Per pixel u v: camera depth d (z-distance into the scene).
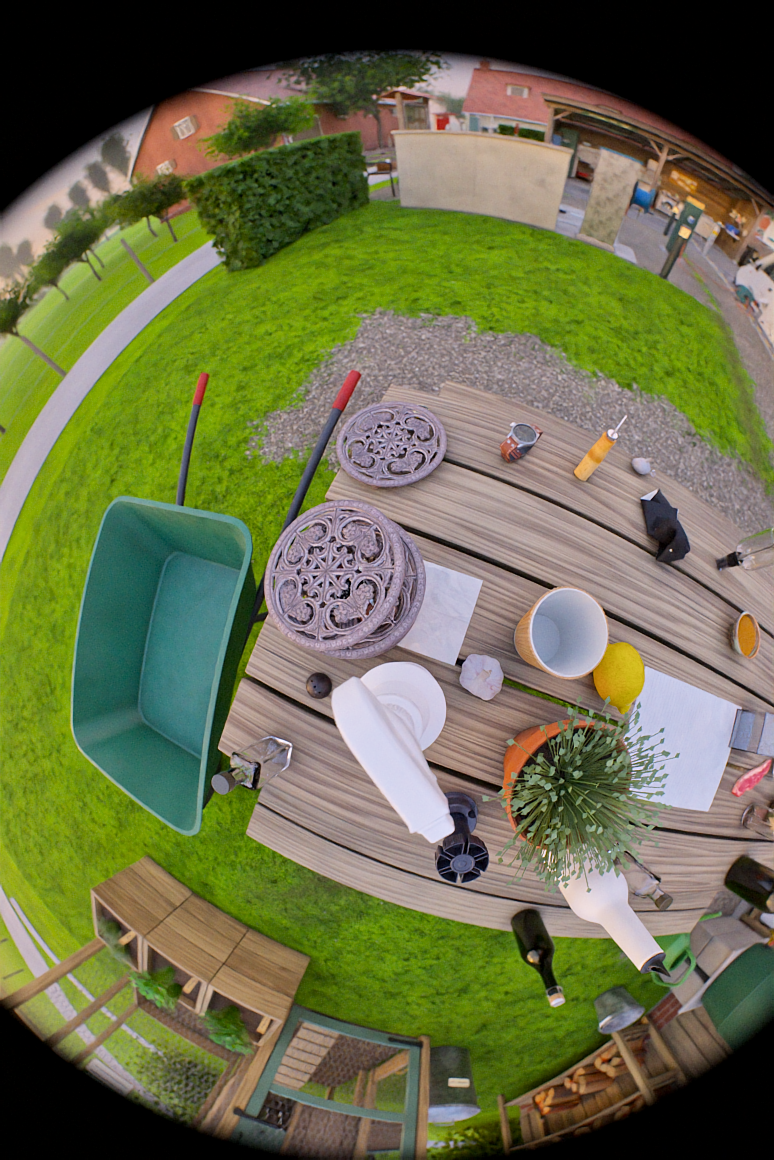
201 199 0.944
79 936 0.965
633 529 0.446
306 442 1.371
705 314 1.458
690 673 0.400
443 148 1.038
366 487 0.490
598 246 1.690
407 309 1.510
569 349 1.380
